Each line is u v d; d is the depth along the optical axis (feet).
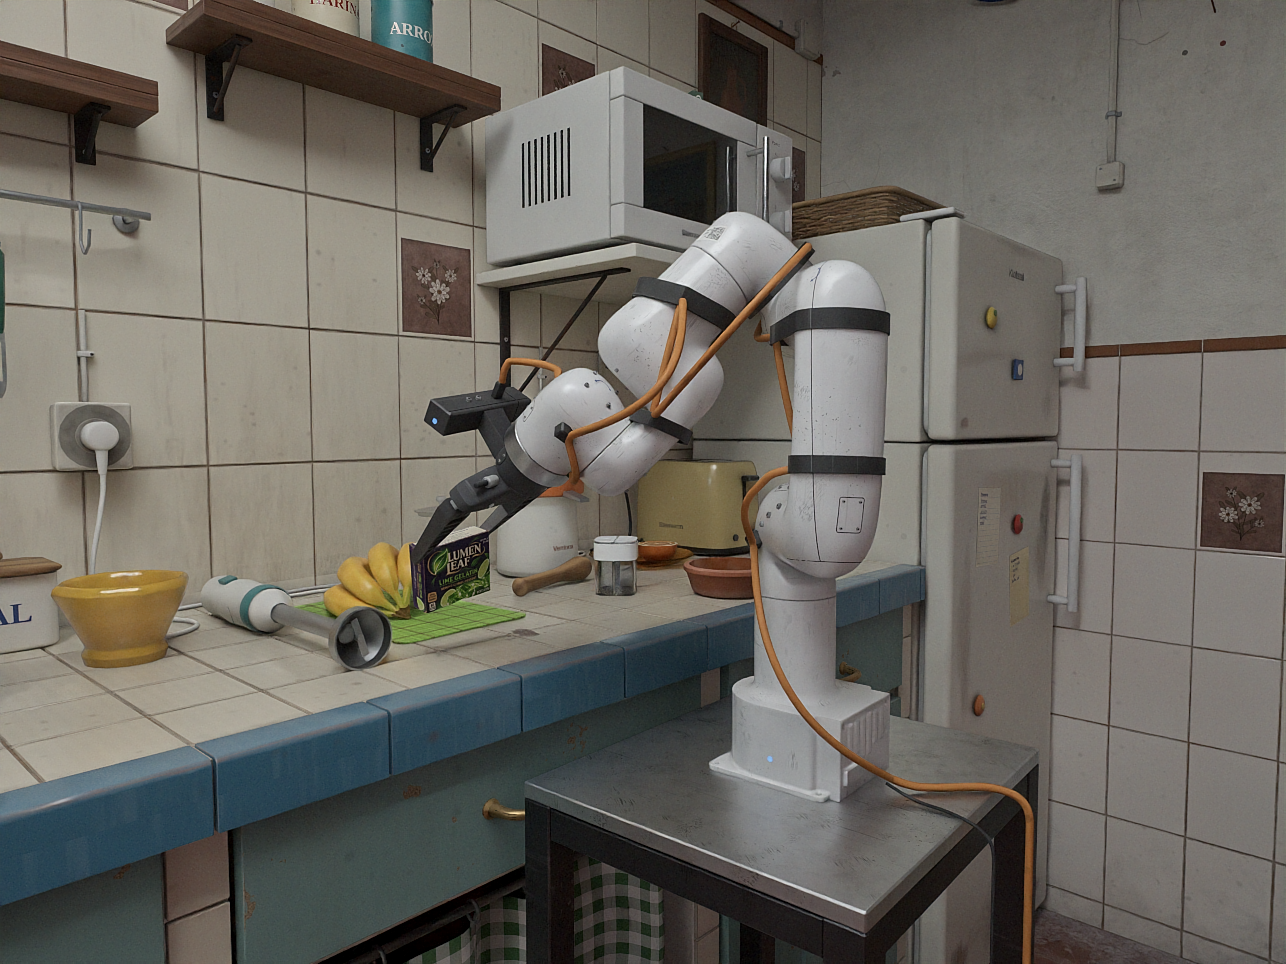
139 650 3.053
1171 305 5.965
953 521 5.120
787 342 2.659
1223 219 5.742
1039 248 6.530
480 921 3.161
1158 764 6.145
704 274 2.633
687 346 2.641
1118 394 6.218
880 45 7.316
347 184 4.489
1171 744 6.084
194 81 3.934
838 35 7.575
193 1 3.923
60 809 1.954
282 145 4.235
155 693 2.731
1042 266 6.021
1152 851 6.195
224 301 4.066
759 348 5.960
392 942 2.754
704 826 2.440
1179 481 5.980
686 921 3.837
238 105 4.078
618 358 2.656
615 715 3.324
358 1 4.160
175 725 2.441
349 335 4.529
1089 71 6.246
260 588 3.469
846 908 2.040
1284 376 5.561
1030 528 6.049
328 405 4.460
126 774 2.098
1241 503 5.746
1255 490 5.691
